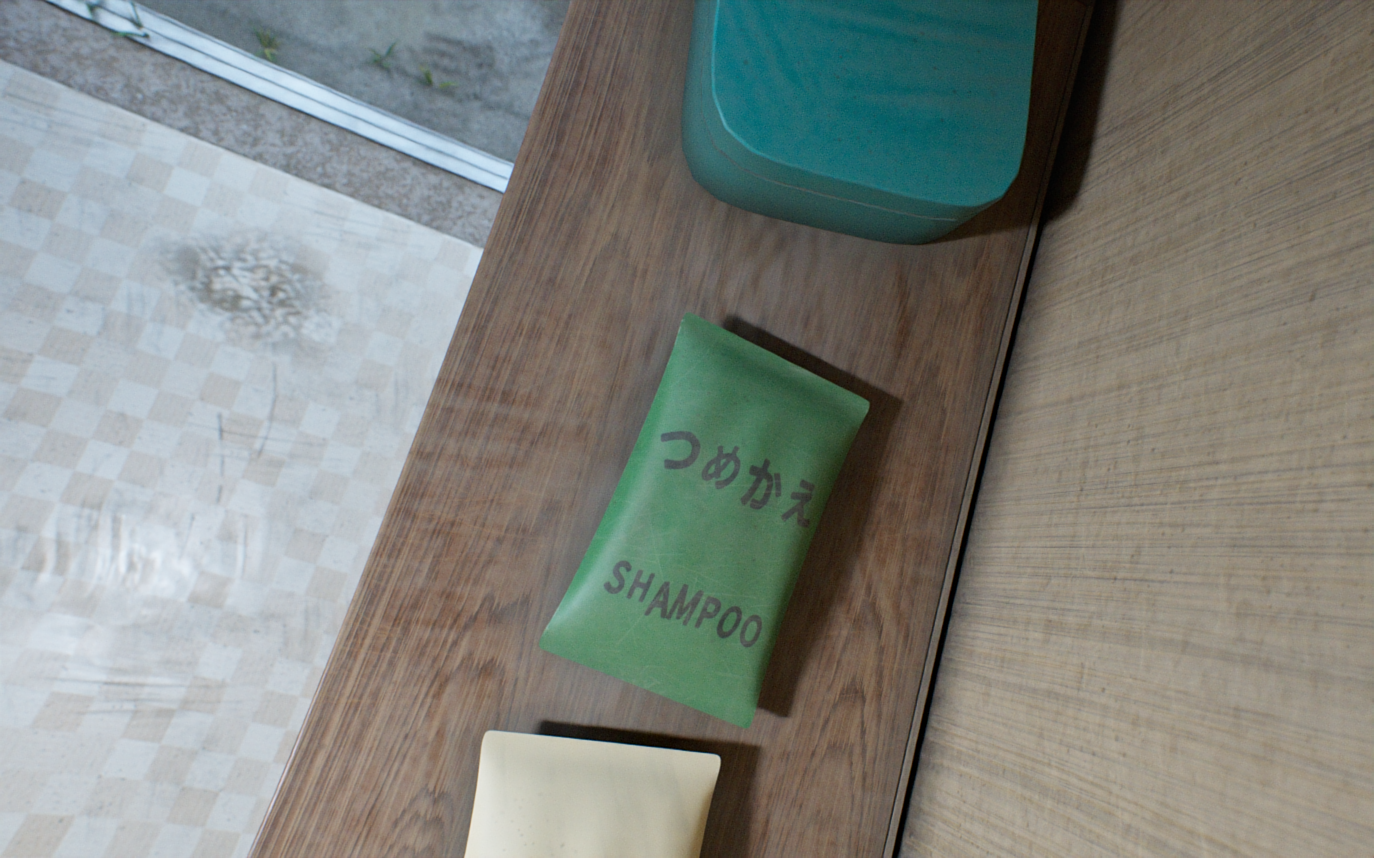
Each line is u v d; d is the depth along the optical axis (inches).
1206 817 14.92
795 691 22.11
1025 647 20.46
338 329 66.08
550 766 19.35
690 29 23.39
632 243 22.27
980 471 24.72
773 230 23.41
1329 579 14.26
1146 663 17.03
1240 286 18.02
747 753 21.60
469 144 70.51
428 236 68.67
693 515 20.18
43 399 60.77
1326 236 16.56
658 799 19.72
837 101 20.99
